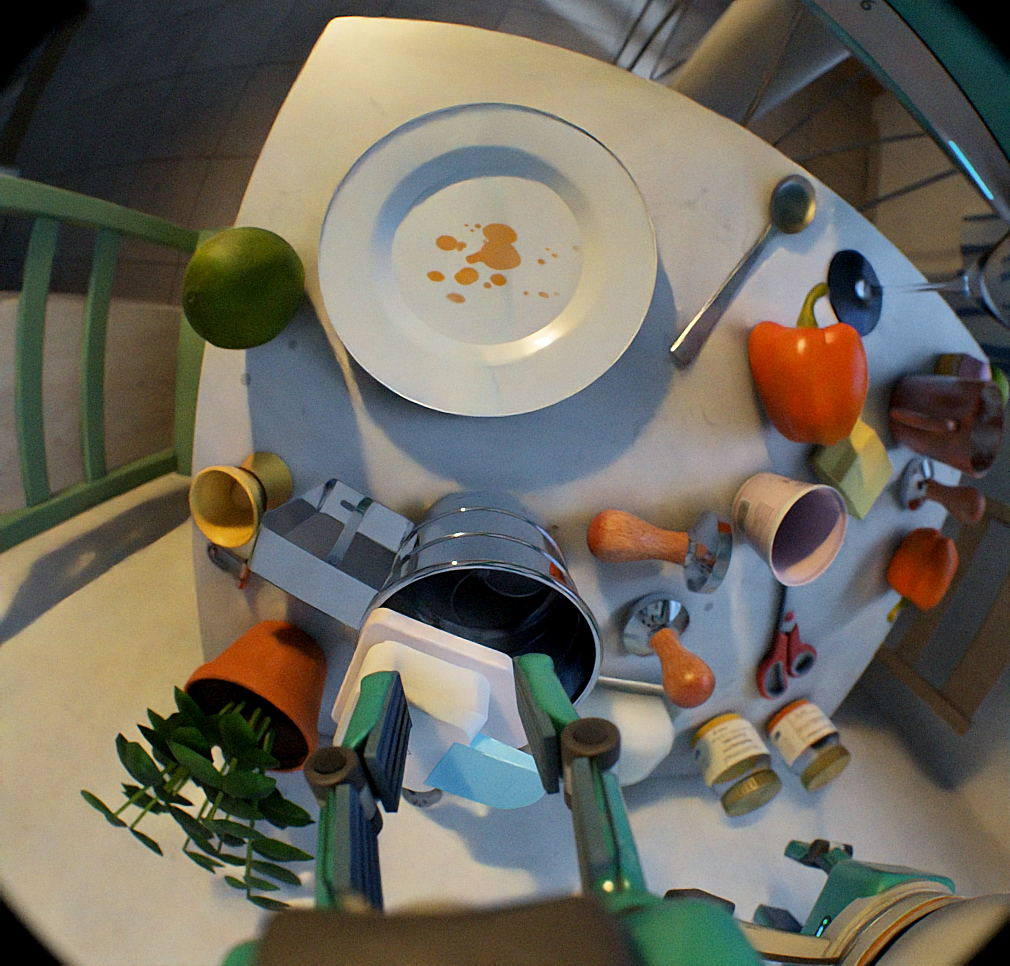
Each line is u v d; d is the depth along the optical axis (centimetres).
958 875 16.4
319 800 7.3
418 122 17.6
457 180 20.1
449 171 19.7
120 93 51.3
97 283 27.8
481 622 28.8
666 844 30.4
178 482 68.3
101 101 49.9
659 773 38.7
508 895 23.3
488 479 26.5
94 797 9.3
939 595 25.5
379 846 24.8
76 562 36.2
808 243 22.5
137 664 29.8
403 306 22.1
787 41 13.3
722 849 29.7
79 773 16.0
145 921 9.4
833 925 6.2
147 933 8.6
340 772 7.6
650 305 23.8
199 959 9.2
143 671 29.6
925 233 62.1
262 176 19.0
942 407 20.6
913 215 65.1
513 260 21.9
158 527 52.7
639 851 29.4
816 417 20.0
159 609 38.4
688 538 25.3
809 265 23.1
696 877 26.3
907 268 23.0
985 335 43.6
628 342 22.6
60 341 34.2
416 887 22.1
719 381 25.5
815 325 20.3
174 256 77.4
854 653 36.2
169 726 15.3
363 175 18.5
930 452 23.2
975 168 8.5
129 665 29.1
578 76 18.3
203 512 20.5
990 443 19.6
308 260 21.3
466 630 28.8
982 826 22.7
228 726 16.4
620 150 20.3
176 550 50.0
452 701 14.3
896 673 50.4
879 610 34.5
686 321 24.2
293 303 19.1
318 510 24.0
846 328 18.1
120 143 59.7
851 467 25.1
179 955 8.6
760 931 7.4
